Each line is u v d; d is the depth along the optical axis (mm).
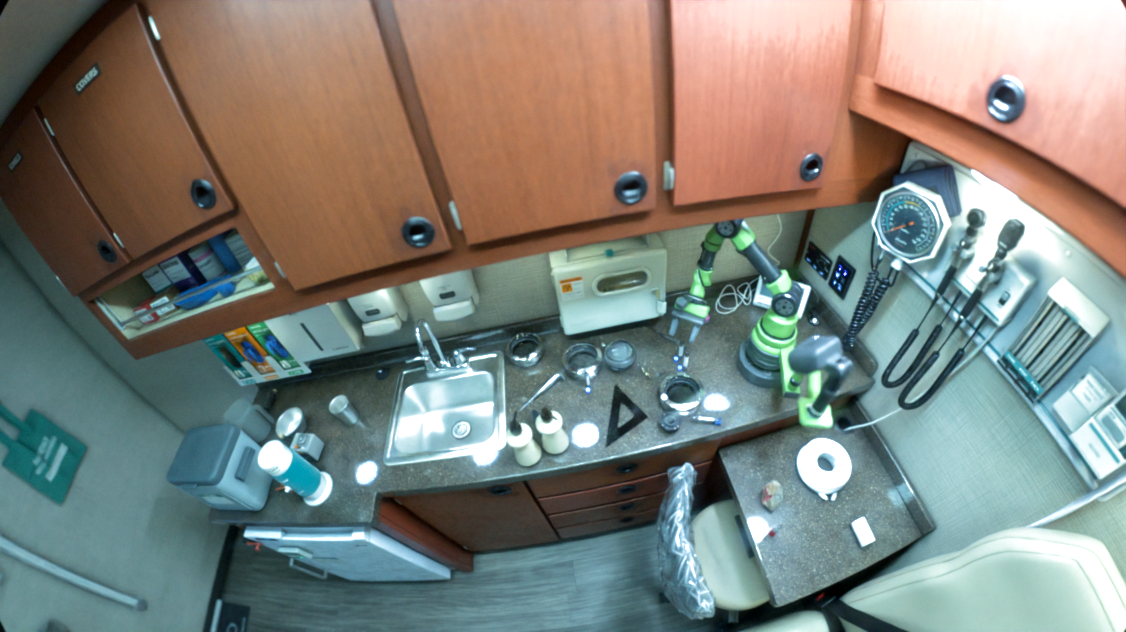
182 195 497
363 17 403
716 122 588
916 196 580
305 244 630
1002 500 484
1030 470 420
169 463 1354
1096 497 239
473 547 1431
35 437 636
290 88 443
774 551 822
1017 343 441
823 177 680
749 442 1074
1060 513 306
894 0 367
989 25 239
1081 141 178
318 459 1034
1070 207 222
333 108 482
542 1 433
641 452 943
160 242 541
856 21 470
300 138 499
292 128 485
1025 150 267
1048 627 231
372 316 1061
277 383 1313
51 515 624
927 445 739
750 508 925
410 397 1224
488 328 1293
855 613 701
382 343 1275
